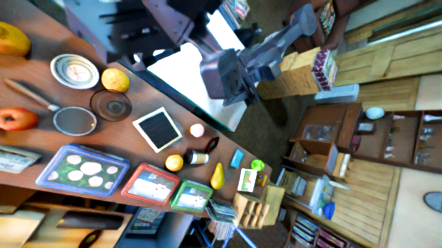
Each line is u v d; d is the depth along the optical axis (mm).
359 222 1859
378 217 1767
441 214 1486
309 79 1331
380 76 2383
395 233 1628
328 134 2489
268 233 1750
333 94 2785
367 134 2249
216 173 686
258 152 2126
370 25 3244
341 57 3094
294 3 2015
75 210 593
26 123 326
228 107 761
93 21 96
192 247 1248
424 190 1633
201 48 130
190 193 602
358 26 3434
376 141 2129
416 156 1684
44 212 524
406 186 1739
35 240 536
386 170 1919
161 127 525
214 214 684
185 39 130
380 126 2183
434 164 1655
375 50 2639
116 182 441
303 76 1339
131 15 129
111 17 117
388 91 2350
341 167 2014
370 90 2552
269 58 451
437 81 2003
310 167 2131
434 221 1494
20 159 343
